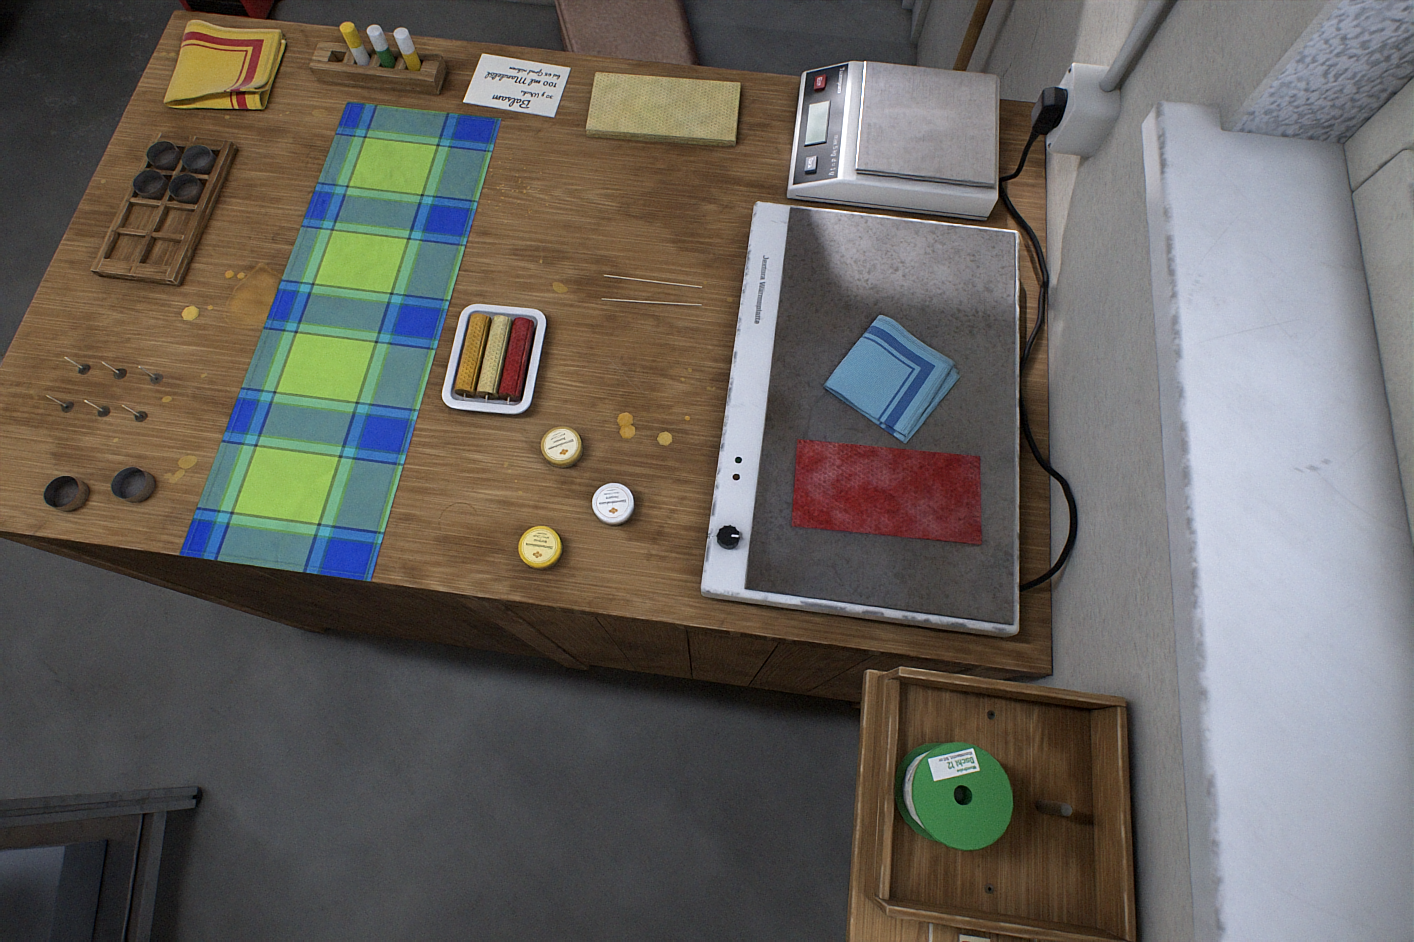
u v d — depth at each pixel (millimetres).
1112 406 756
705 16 2257
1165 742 598
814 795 1558
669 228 992
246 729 1596
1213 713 479
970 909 629
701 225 994
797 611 830
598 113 1038
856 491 826
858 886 670
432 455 887
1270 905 444
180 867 1511
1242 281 583
